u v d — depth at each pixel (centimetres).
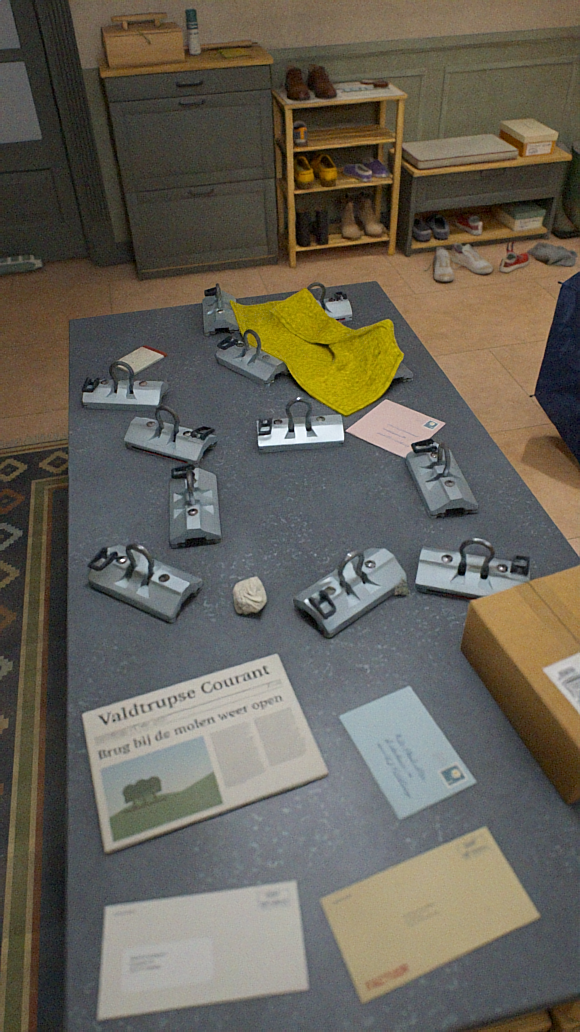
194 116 343.1
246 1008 75.6
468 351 326.3
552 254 388.0
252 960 78.7
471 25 370.6
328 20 355.2
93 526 131.4
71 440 151.3
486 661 101.3
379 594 115.0
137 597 115.7
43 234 400.9
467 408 155.9
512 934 80.1
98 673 107.5
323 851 87.3
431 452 137.9
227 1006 75.8
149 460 145.5
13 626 214.6
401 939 79.8
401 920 81.3
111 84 326.7
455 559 117.1
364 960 78.4
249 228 383.4
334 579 117.0
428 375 166.2
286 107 344.1
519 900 82.5
